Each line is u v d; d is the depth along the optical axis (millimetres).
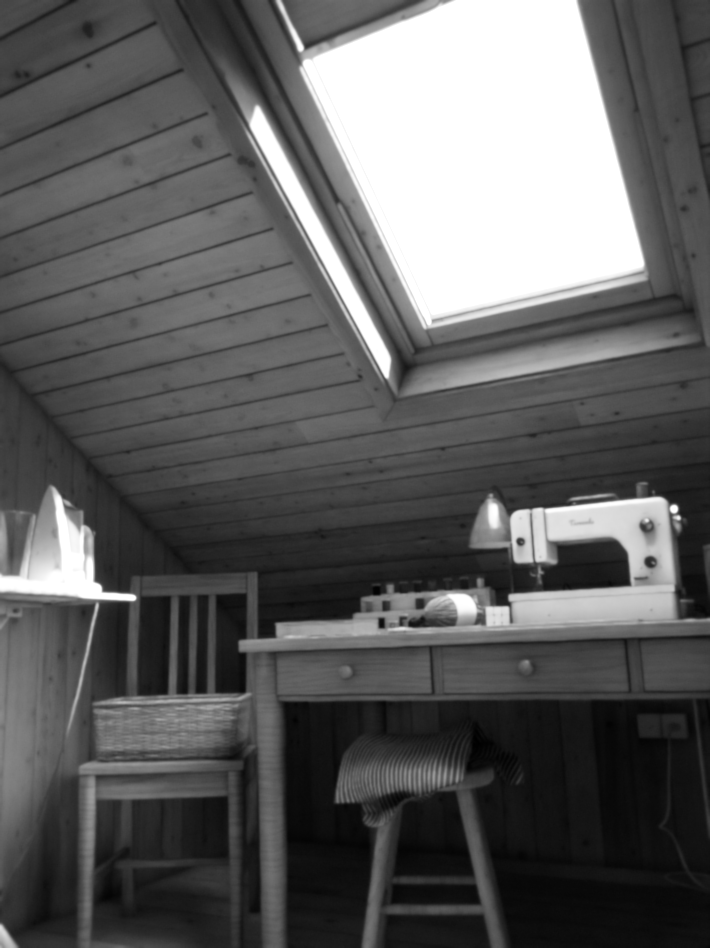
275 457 2574
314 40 1785
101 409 2594
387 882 2033
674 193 1674
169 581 2660
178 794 2136
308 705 3444
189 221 2002
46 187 2023
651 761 2807
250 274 2081
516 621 1956
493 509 2136
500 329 2202
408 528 2685
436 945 2121
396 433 2376
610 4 1589
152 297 2206
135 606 2636
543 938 2147
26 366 2524
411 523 2663
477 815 1846
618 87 1695
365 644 1899
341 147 1941
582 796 2890
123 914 2446
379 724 2470
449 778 1785
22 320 2381
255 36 1786
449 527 2634
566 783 2922
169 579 2662
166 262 2110
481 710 3104
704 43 1476
